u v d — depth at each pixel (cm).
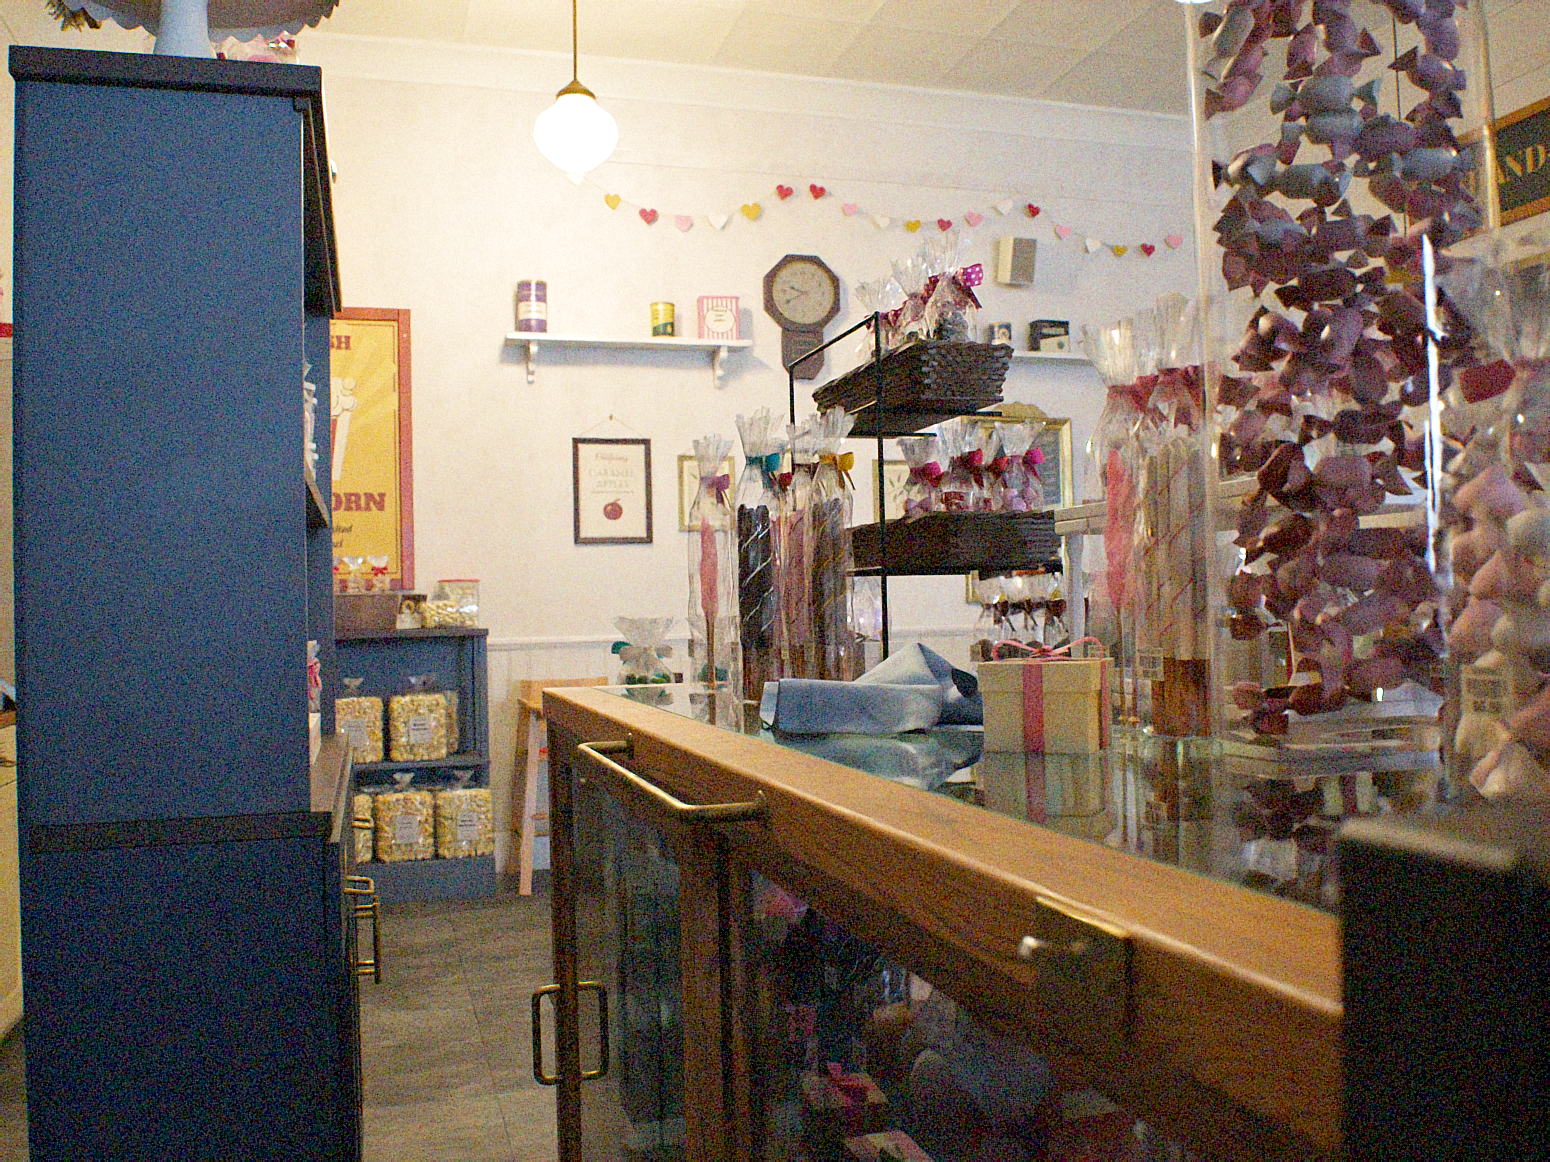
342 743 241.1
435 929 475.4
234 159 154.8
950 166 654.4
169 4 160.1
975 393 140.1
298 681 155.4
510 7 542.7
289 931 154.3
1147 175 687.1
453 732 563.5
